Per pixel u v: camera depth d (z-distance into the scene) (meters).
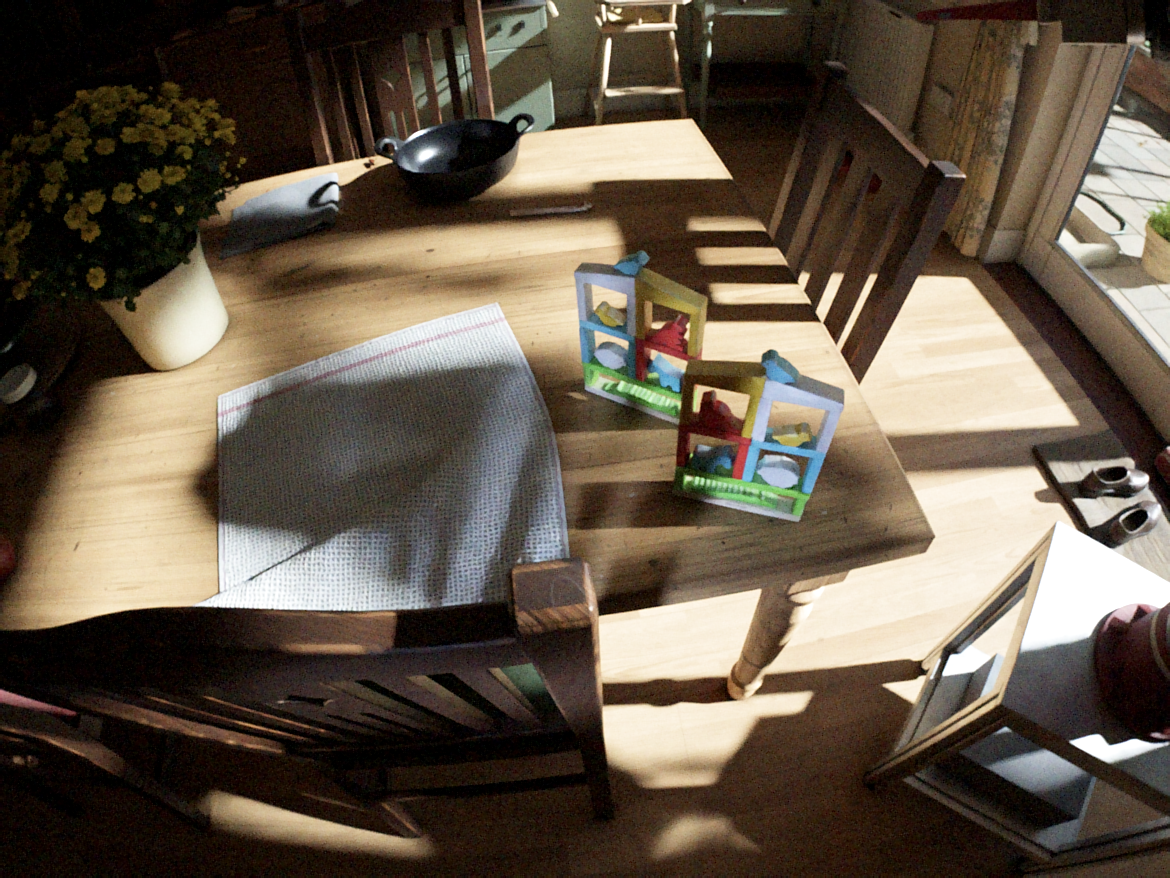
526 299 0.919
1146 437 1.593
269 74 2.308
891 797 1.066
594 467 0.714
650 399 0.751
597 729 0.668
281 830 1.067
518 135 1.093
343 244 1.057
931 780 0.956
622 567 0.630
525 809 1.109
